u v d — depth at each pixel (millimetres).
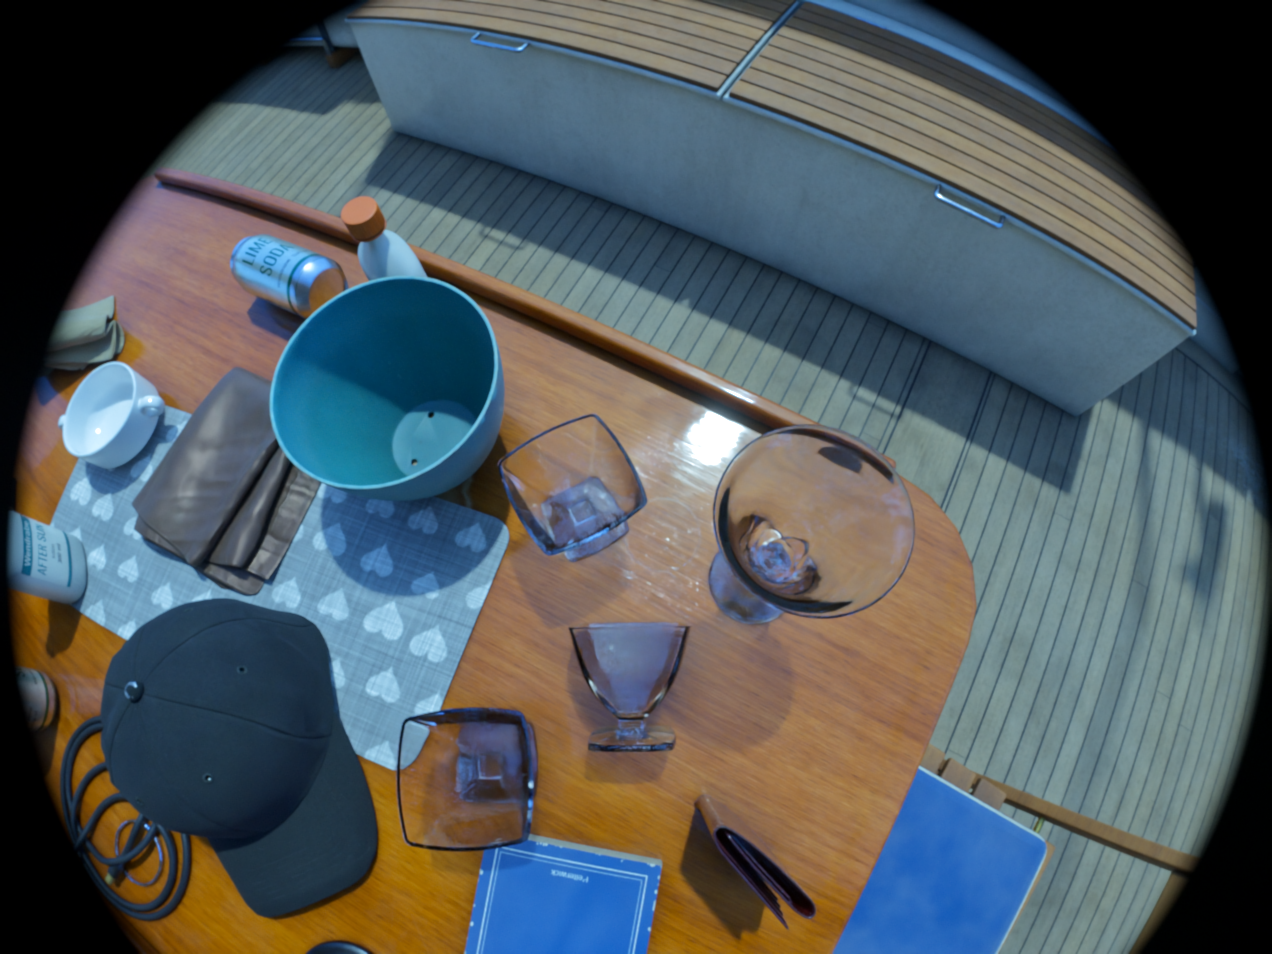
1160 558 1235
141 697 336
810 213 1206
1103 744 1140
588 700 461
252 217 587
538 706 460
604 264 1428
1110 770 1126
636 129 1210
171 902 414
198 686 347
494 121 1369
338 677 464
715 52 1043
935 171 962
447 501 498
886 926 620
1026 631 1201
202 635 366
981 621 1208
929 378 1344
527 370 530
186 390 534
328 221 553
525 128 1349
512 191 1493
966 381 1342
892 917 622
